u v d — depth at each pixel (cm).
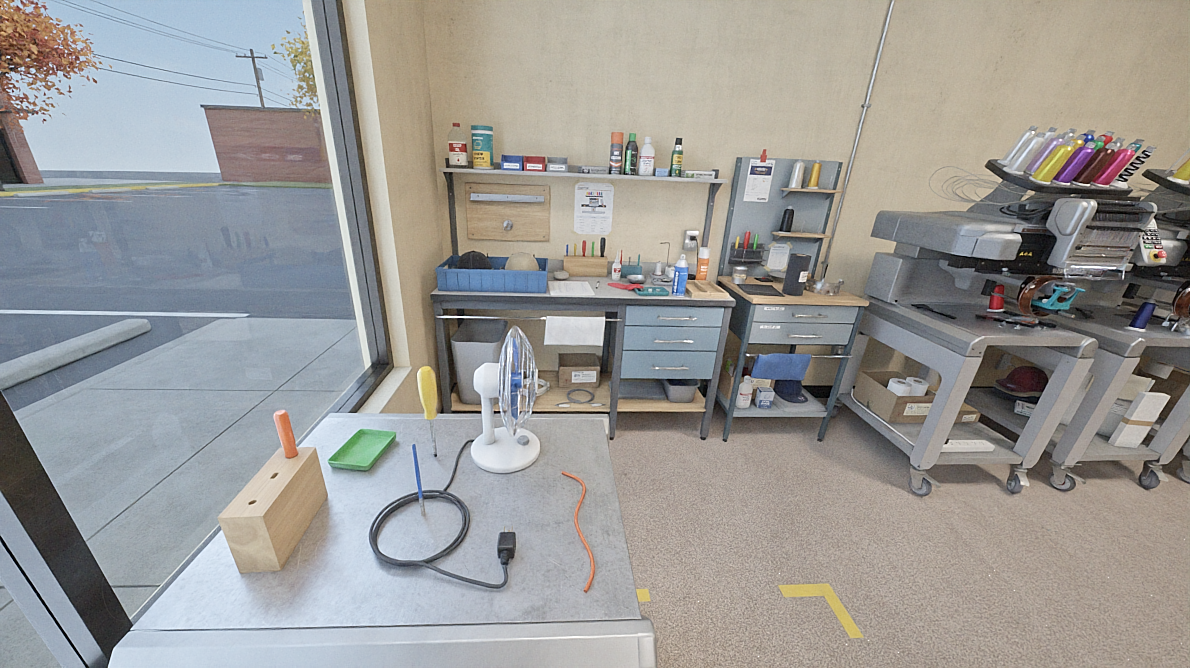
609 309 206.5
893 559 167.9
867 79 217.5
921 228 193.1
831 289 216.9
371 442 91.9
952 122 227.7
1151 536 183.3
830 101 220.6
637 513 186.2
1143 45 217.8
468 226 233.4
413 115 185.9
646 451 228.3
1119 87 225.2
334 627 55.6
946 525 185.8
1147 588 158.6
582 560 66.4
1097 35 214.9
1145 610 150.0
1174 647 137.7
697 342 215.4
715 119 221.0
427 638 54.4
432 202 217.3
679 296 206.8
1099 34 214.8
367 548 66.8
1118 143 159.2
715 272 253.3
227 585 59.9
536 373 83.5
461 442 93.7
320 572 62.5
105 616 65.3
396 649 53.5
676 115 219.3
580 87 212.0
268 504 60.2
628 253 246.0
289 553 64.7
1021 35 213.2
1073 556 171.9
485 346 213.2
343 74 139.4
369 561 64.6
